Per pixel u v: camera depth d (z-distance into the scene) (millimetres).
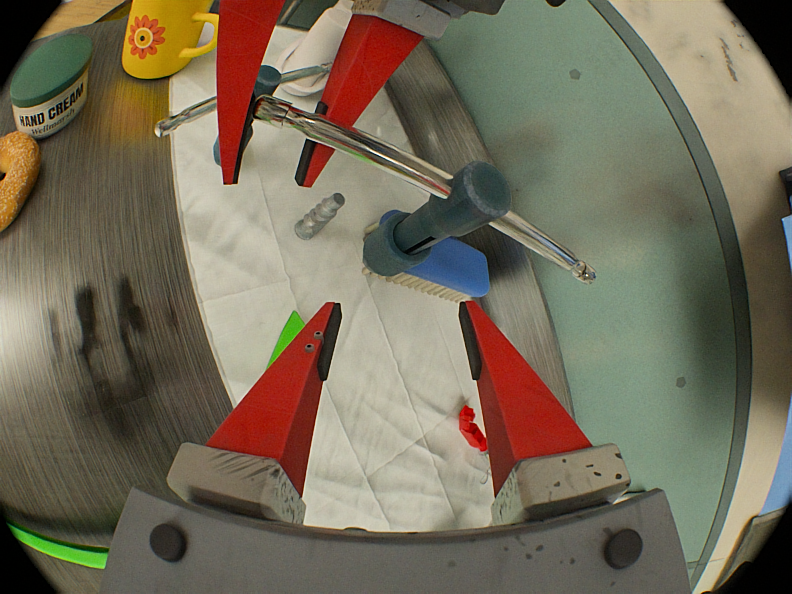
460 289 341
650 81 208
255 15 54
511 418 65
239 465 51
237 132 82
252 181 253
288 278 258
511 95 336
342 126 91
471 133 373
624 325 315
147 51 154
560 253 128
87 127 149
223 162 88
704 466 235
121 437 143
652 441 299
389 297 327
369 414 278
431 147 421
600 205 305
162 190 198
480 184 101
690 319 251
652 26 169
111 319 158
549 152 329
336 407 258
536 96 314
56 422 110
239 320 223
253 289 236
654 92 211
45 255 124
